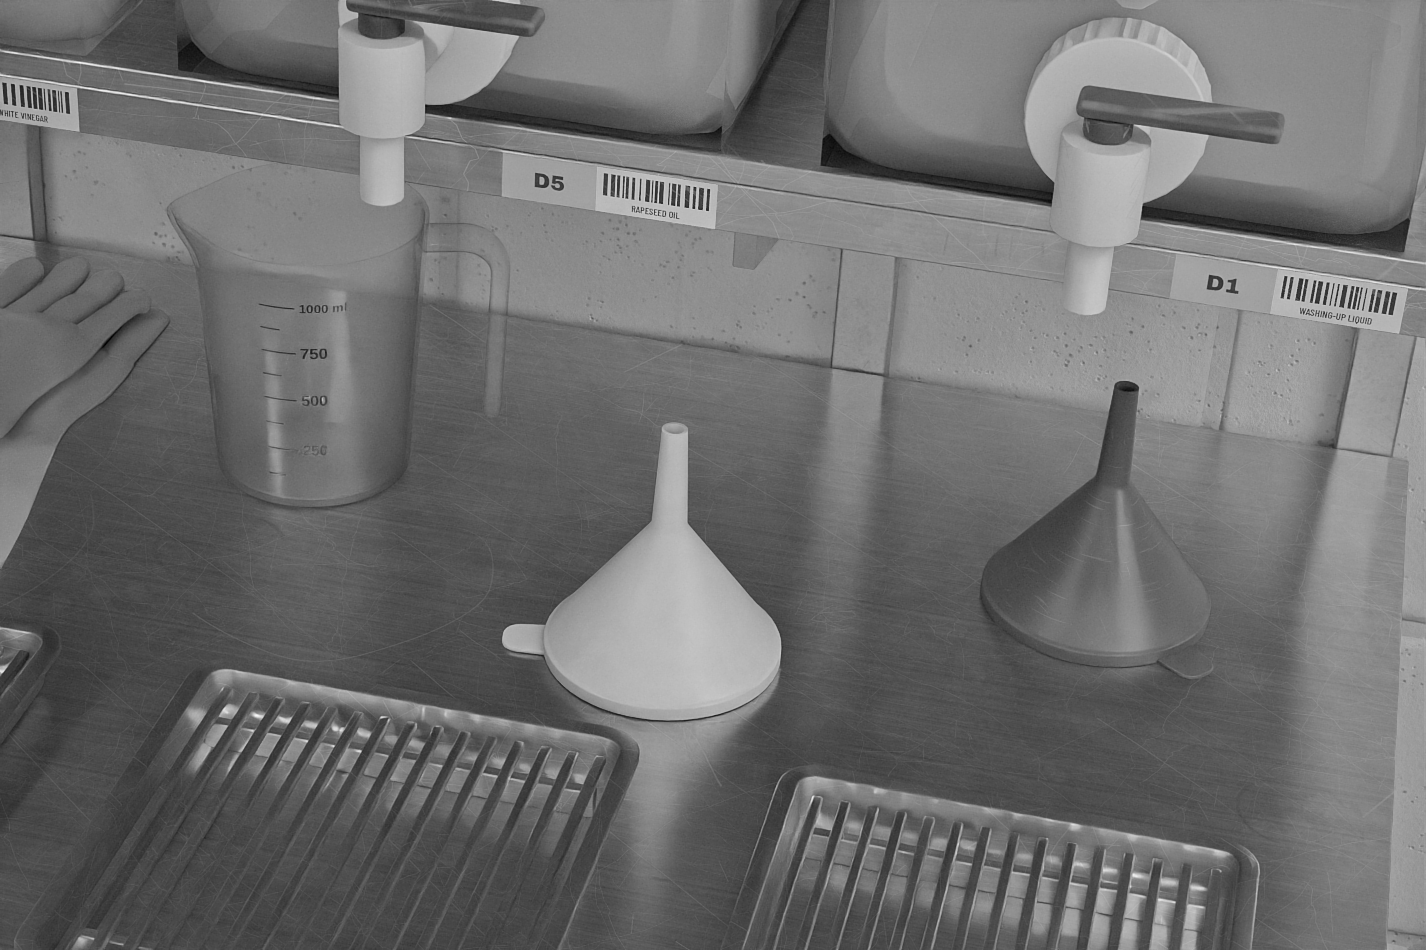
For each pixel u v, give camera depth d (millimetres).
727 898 1274
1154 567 1447
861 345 1668
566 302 1721
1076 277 1093
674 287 1700
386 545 1495
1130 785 1359
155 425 1582
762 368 1673
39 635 1364
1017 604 1456
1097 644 1437
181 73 1249
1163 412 1670
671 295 1703
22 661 1356
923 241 1182
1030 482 1583
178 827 1263
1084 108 1057
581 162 1199
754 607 1423
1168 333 1644
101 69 1227
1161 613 1445
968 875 1278
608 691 1382
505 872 1274
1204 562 1525
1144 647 1439
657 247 1689
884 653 1438
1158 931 1265
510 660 1416
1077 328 1655
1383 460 1624
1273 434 1661
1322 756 1386
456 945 1205
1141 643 1439
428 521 1517
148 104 1230
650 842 1304
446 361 1659
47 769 1324
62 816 1296
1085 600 1439
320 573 1470
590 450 1586
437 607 1450
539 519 1524
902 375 1695
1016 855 1299
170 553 1478
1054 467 1598
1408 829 1775
